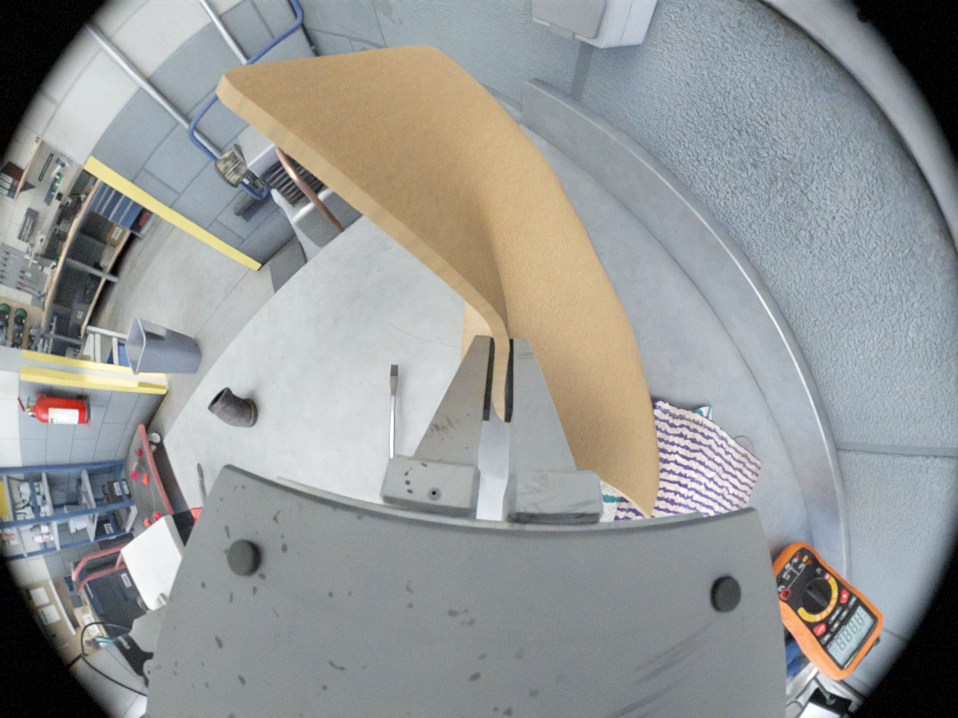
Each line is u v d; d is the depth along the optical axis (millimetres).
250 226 1023
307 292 238
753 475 182
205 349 1236
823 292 105
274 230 1158
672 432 185
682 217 181
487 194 105
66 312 1092
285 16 344
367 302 232
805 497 166
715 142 121
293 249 1239
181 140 457
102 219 1114
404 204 53
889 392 62
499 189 109
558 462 60
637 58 114
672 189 170
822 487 138
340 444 216
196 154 550
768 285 154
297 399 224
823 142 51
